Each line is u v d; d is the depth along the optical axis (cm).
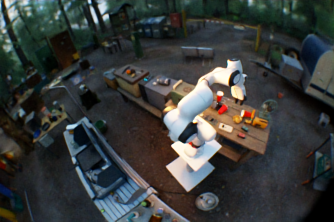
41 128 171.0
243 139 92.8
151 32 691.1
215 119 120.6
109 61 548.1
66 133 145.4
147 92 199.4
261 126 91.7
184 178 138.8
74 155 115.9
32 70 533.4
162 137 204.9
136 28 758.5
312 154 54.3
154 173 155.4
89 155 104.4
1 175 116.0
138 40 455.1
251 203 74.1
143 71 236.2
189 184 129.7
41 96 437.4
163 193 127.8
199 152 94.4
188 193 109.4
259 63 253.0
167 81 177.3
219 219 75.5
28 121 152.6
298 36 440.6
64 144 220.5
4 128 148.7
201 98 51.8
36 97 342.6
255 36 514.7
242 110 114.9
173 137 62.6
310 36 112.2
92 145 114.1
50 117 192.9
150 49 557.4
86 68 541.5
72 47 647.1
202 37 582.0
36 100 338.9
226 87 265.2
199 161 88.7
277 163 97.8
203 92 53.2
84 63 526.4
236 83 58.6
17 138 178.5
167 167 158.5
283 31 572.6
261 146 78.9
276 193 62.9
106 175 67.9
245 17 1052.7
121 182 82.8
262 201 67.1
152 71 390.4
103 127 228.4
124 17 439.2
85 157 102.7
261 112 102.6
